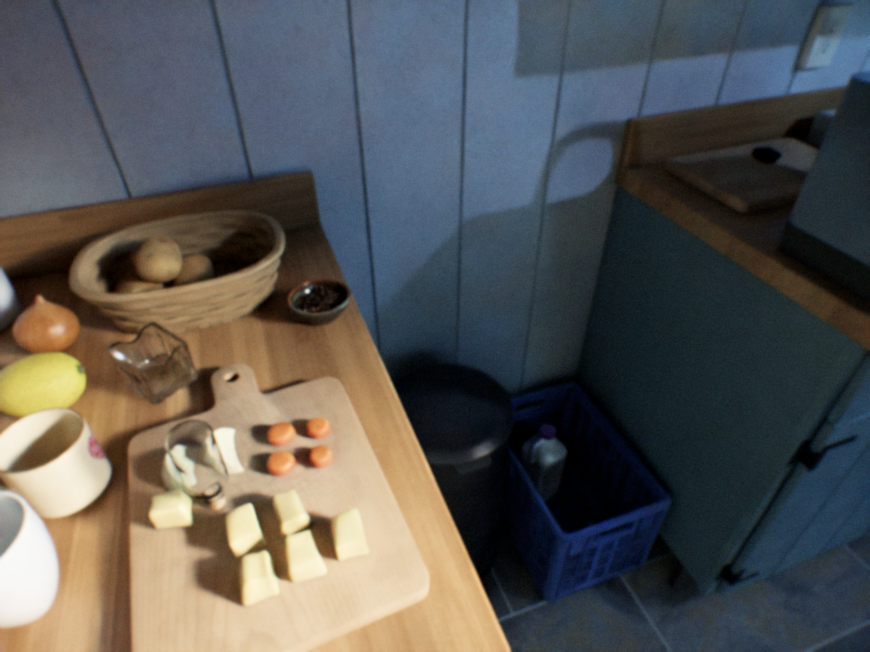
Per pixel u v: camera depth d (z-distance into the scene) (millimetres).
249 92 886
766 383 978
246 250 905
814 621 1329
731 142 1261
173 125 878
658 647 1291
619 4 1005
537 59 1014
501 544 1500
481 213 1173
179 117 874
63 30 765
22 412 620
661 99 1156
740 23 1115
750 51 1159
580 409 1556
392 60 931
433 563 507
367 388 686
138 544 506
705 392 1128
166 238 799
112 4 764
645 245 1201
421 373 1235
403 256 1171
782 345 930
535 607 1369
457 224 1169
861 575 1414
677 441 1247
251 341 762
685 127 1192
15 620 444
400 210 1104
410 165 1054
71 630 467
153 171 908
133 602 465
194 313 754
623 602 1373
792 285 876
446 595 484
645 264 1215
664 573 1428
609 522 1214
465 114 1031
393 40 913
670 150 1216
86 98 818
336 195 1040
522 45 990
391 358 1334
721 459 1127
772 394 971
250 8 820
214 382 671
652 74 1113
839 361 841
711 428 1134
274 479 559
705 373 1116
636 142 1172
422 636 458
